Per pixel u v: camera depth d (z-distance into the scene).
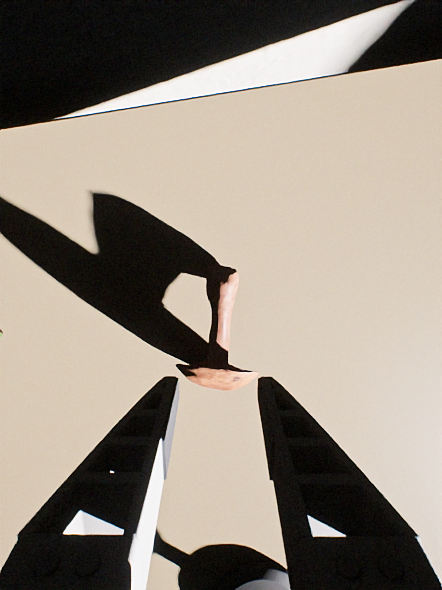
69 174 0.172
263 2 0.312
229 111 0.172
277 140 0.175
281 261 0.183
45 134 0.169
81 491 0.087
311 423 0.109
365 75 0.173
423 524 0.207
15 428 0.186
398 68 0.174
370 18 0.378
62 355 0.183
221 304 0.165
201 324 0.185
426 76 0.175
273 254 0.182
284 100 0.173
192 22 0.320
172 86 0.445
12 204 0.172
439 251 0.187
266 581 0.198
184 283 0.181
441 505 0.206
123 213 0.175
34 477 0.190
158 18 0.304
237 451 0.195
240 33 0.355
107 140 0.171
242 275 0.183
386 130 0.177
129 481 0.087
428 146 0.179
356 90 0.174
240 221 0.179
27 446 0.188
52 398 0.185
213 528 0.200
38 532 0.075
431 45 0.484
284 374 0.191
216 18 0.322
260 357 0.189
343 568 0.066
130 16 0.294
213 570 0.203
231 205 0.178
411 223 0.184
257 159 0.176
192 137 0.173
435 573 0.066
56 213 0.174
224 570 0.204
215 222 0.178
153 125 0.171
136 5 0.282
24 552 0.069
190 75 0.425
